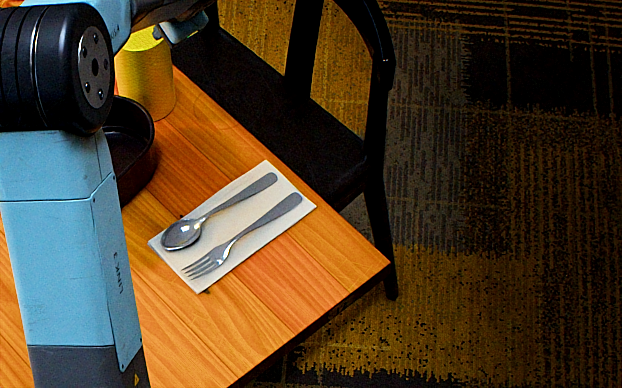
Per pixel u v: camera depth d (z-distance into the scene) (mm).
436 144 2963
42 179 1319
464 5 3136
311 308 1960
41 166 1313
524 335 2726
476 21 3110
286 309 1964
